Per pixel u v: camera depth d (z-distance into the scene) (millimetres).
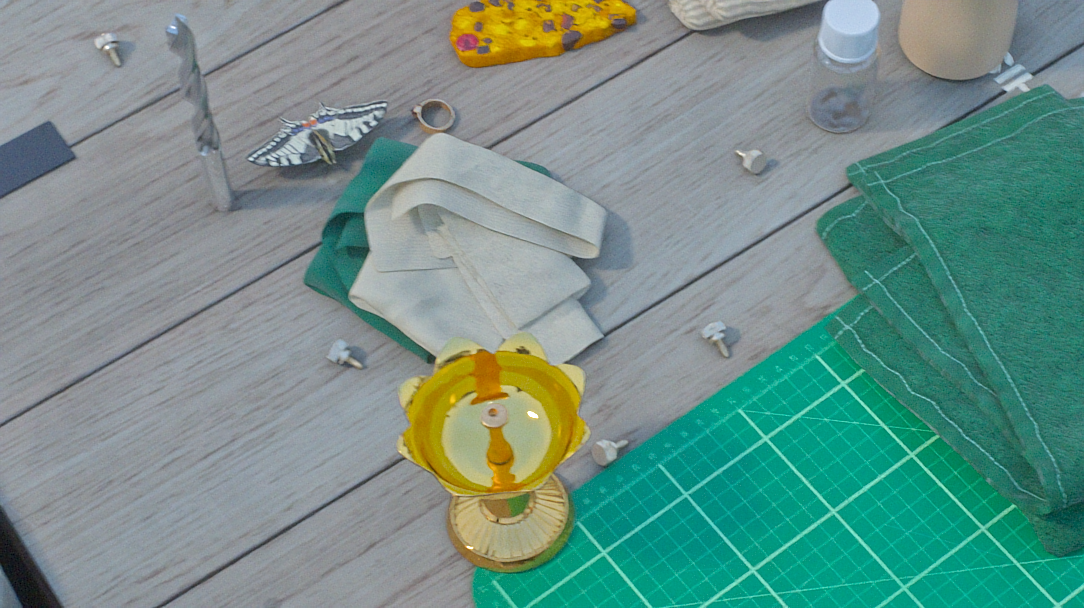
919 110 1170
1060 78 1179
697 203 1141
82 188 1154
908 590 1020
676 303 1109
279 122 1175
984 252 1080
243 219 1142
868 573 1025
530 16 1199
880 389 1077
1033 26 1198
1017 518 1039
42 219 1145
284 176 1156
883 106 1172
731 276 1117
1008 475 1019
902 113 1169
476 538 1028
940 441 1061
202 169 1117
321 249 1115
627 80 1185
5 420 1083
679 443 1064
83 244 1136
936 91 1176
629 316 1106
